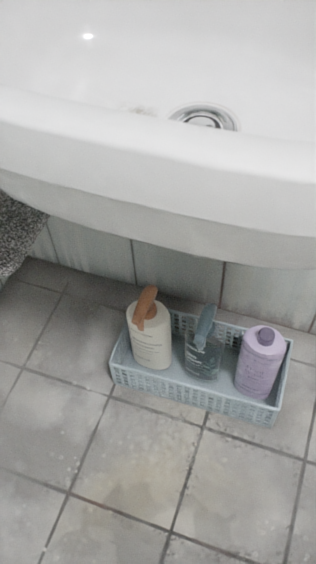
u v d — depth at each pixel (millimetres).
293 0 484
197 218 310
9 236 764
